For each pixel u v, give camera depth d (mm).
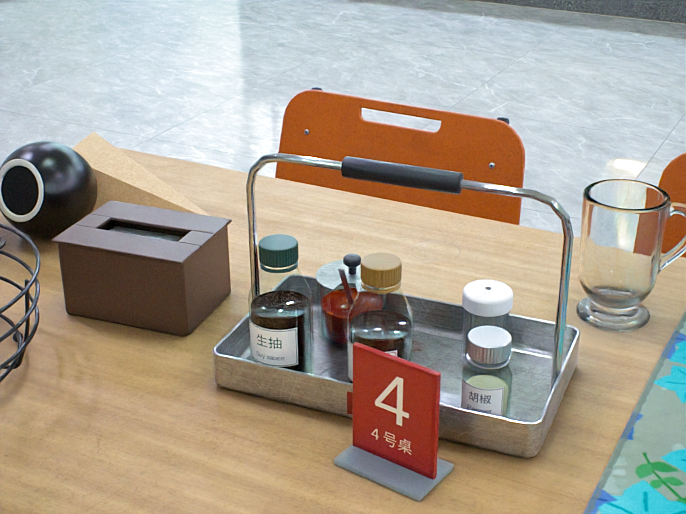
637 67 4580
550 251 1196
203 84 4358
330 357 984
